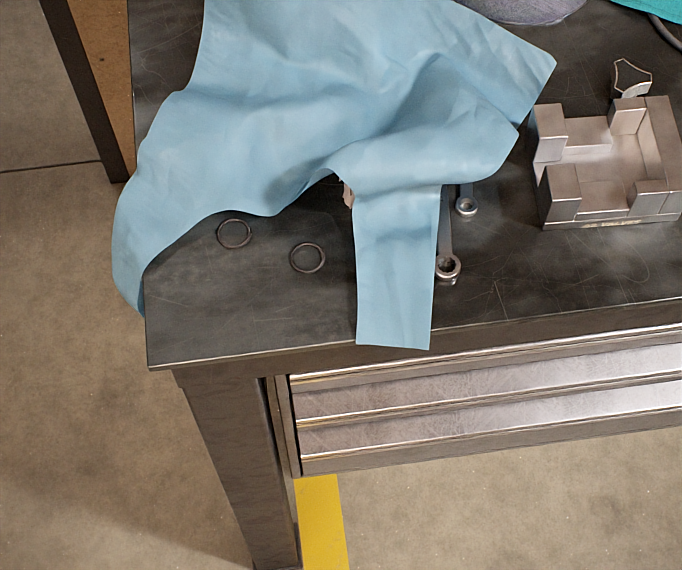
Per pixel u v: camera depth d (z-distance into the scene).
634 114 0.797
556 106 0.794
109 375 1.708
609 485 1.620
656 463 1.636
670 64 0.869
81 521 1.598
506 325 0.769
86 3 1.456
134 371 1.711
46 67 2.001
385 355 0.821
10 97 1.968
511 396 0.970
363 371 0.858
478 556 1.571
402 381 0.965
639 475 1.628
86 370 1.712
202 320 0.763
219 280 0.778
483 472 1.631
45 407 1.683
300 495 1.614
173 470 1.634
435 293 0.772
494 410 1.071
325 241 0.793
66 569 1.565
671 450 1.646
